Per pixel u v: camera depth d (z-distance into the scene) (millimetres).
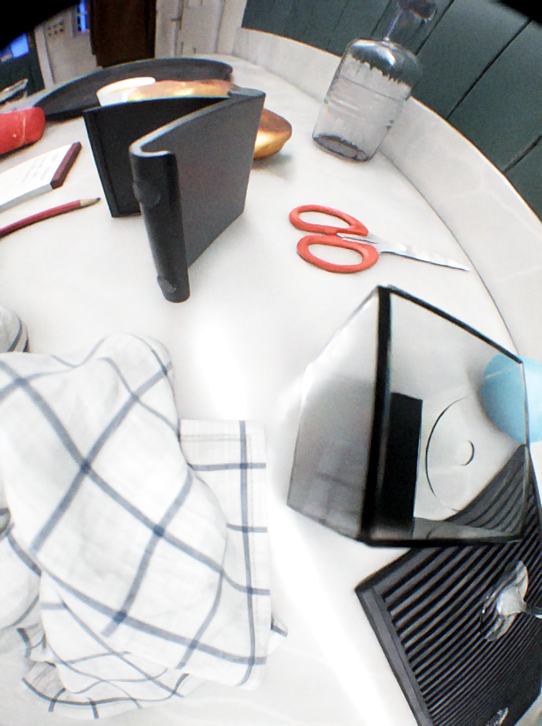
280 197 160
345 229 161
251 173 158
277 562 128
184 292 125
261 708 111
